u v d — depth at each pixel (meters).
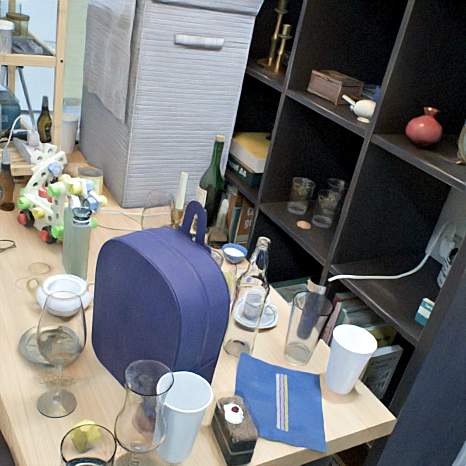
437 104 1.338
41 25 5.092
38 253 1.417
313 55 1.540
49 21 5.107
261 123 2.020
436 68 1.277
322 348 1.282
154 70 1.539
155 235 0.986
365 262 1.500
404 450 1.392
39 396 1.008
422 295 1.398
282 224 1.624
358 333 1.164
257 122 2.009
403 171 1.403
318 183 1.795
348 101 1.379
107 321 1.039
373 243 1.493
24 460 0.888
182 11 1.493
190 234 1.006
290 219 1.656
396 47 1.201
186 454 0.932
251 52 1.856
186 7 1.493
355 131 1.333
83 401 1.016
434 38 1.228
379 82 1.701
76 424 0.919
